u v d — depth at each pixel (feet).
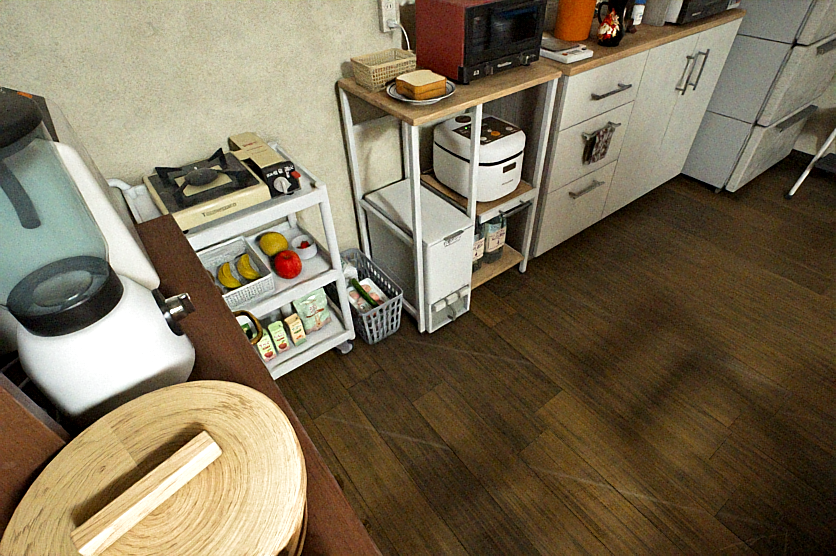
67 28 3.347
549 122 5.139
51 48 3.352
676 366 5.390
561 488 4.363
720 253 6.932
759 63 6.809
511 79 4.587
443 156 5.405
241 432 1.457
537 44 4.715
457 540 4.047
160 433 1.461
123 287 1.780
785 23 6.375
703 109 7.427
